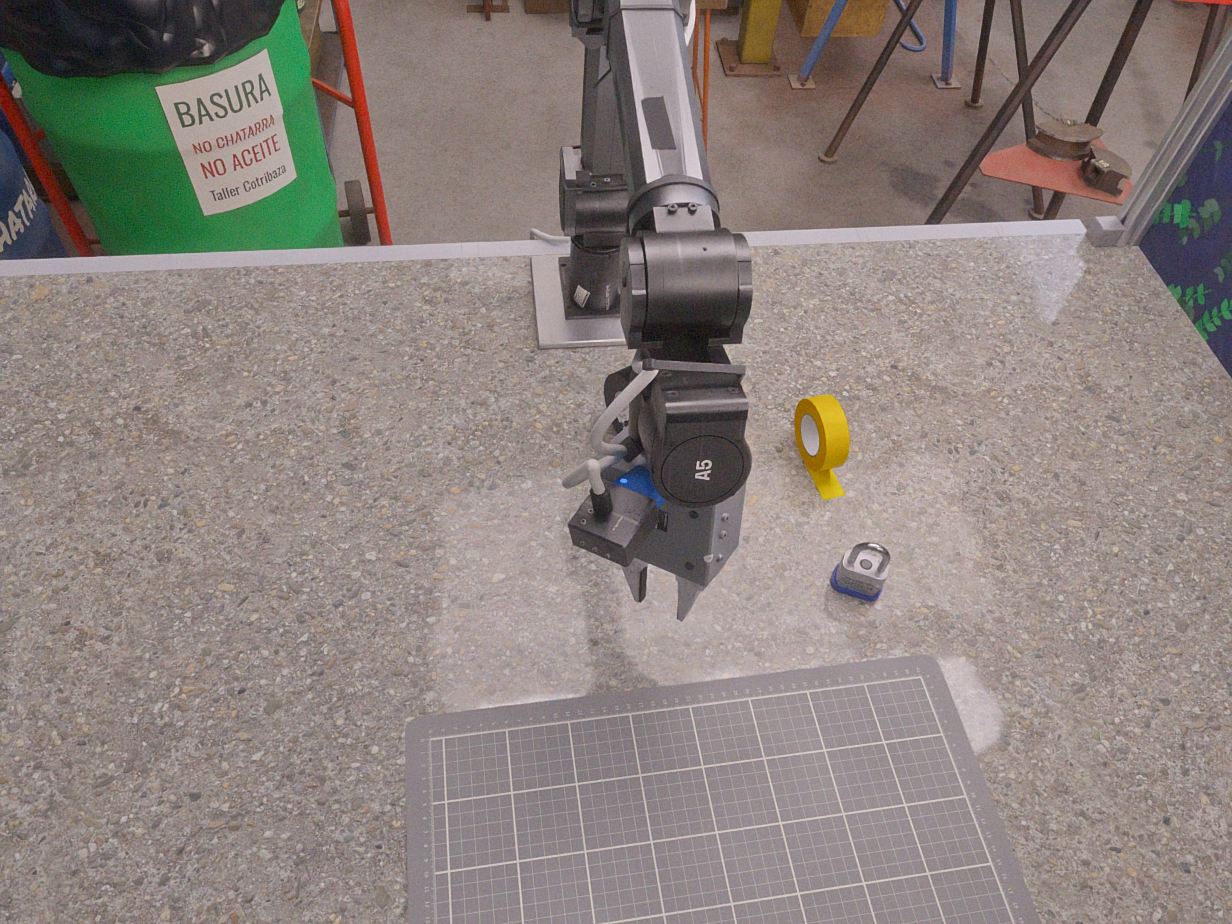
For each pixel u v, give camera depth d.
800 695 0.754
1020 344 1.021
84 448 0.876
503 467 0.885
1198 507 0.894
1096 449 0.933
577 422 0.923
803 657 0.778
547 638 0.778
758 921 0.649
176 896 0.645
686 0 0.648
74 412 0.902
